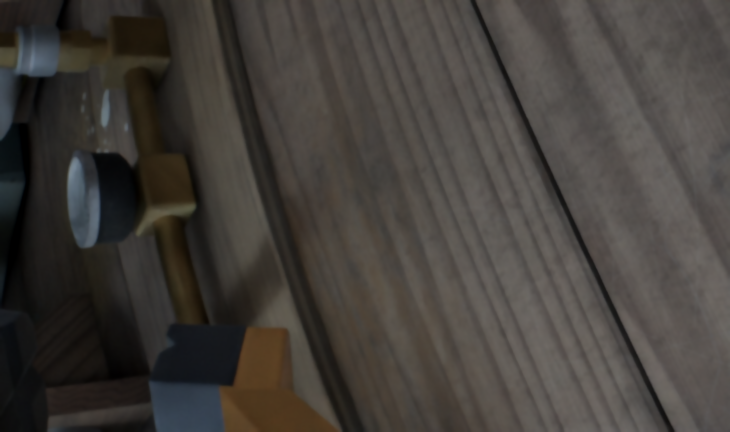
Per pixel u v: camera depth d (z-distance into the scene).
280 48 0.354
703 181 0.229
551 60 0.259
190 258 0.367
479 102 0.277
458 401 0.289
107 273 0.524
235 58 0.373
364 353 0.321
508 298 0.272
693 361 0.232
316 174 0.337
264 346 0.088
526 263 0.267
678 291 0.234
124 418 0.464
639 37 0.239
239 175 0.356
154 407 0.077
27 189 0.705
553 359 0.262
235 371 0.082
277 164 0.357
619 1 0.243
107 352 0.539
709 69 0.227
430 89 0.292
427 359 0.298
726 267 0.225
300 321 0.331
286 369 0.089
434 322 0.294
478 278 0.280
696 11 0.228
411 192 0.299
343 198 0.325
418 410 0.303
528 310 0.267
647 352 0.241
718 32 0.225
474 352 0.283
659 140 0.236
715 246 0.227
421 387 0.301
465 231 0.283
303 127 0.343
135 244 0.480
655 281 0.238
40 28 0.349
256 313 0.351
